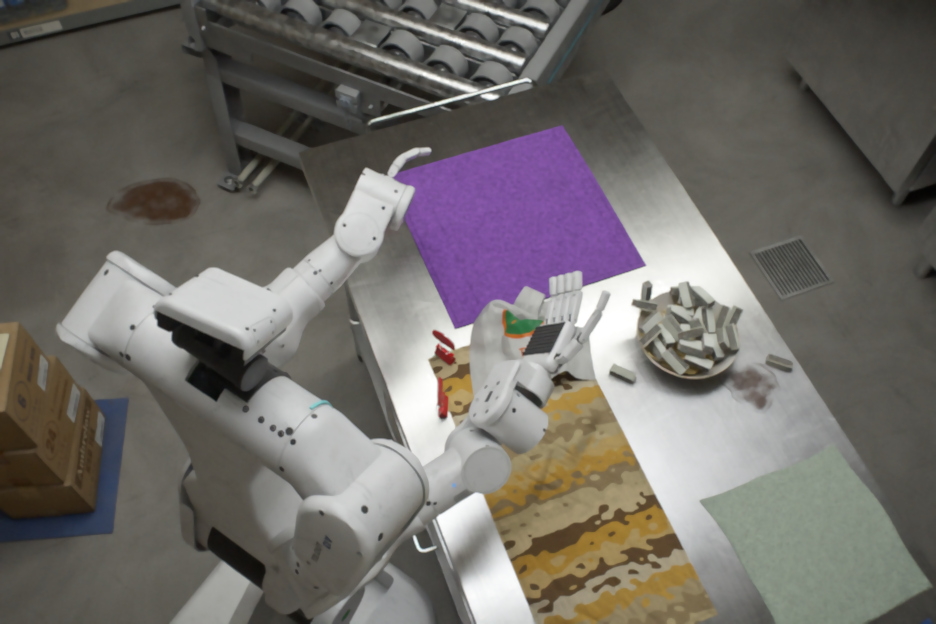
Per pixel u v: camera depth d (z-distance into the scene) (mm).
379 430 2634
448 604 2374
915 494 2553
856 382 2740
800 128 3289
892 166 2900
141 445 2598
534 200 1945
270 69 3412
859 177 3169
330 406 1092
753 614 1495
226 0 2430
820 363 2773
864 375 2753
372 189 1531
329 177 1977
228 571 2036
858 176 3172
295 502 1312
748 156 3214
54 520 2471
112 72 3392
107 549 2438
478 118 2076
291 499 1307
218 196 3085
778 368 1739
